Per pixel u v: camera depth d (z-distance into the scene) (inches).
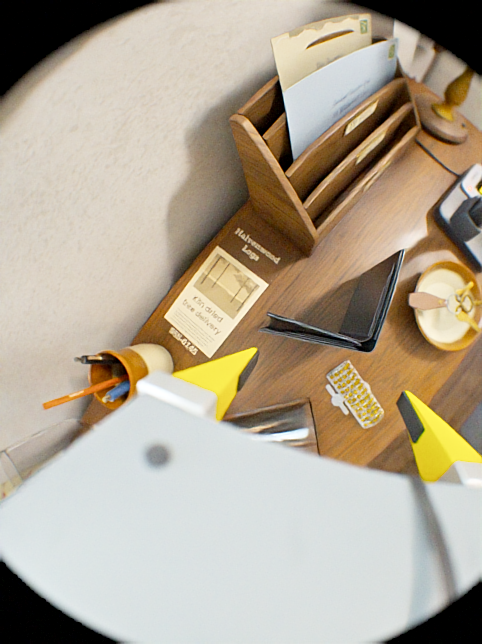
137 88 3.69
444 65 9.46
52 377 9.53
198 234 12.02
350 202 8.78
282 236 11.41
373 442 10.94
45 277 5.94
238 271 11.79
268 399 11.79
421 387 10.45
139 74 3.33
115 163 5.23
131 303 11.62
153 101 4.38
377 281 7.89
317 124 6.19
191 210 9.94
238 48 4.13
